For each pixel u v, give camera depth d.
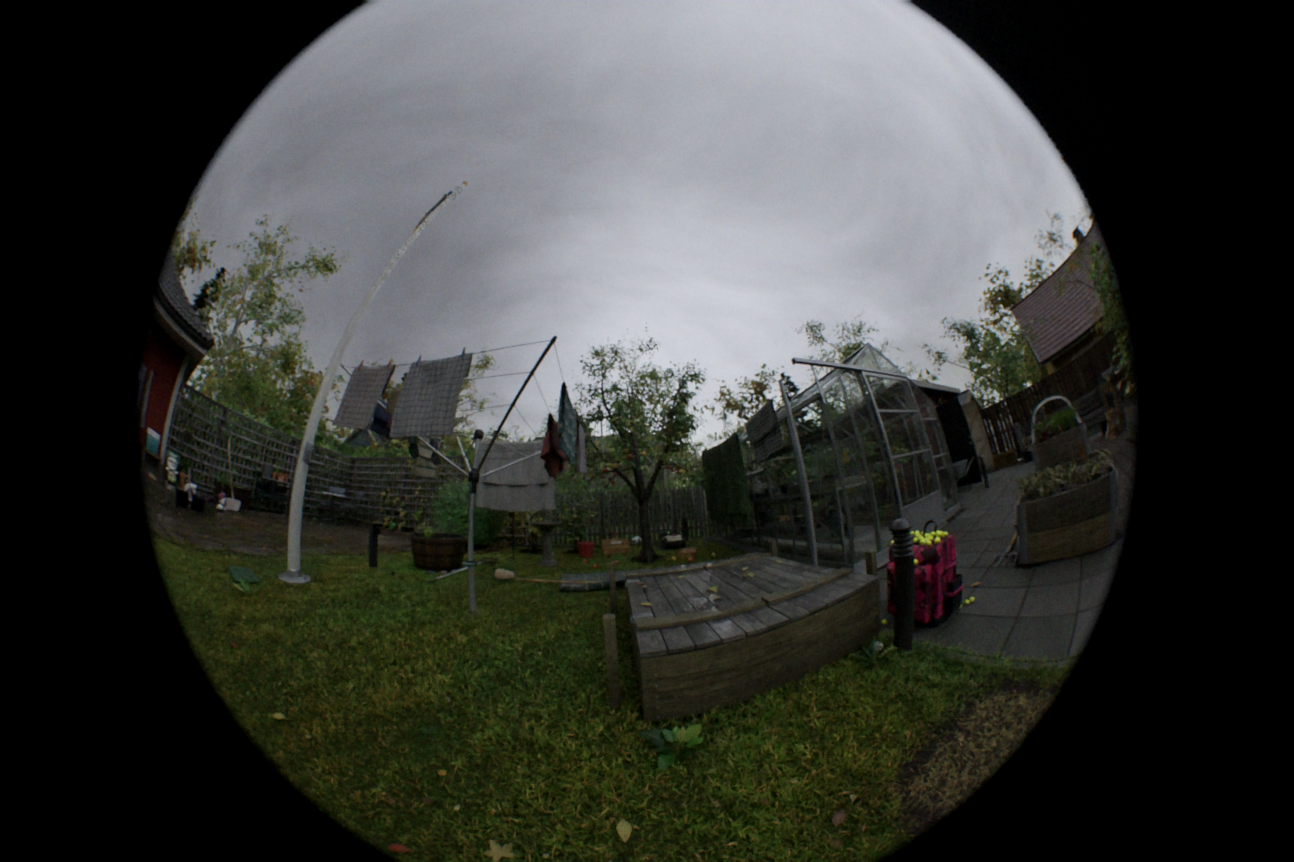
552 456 1.740
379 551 2.319
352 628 0.614
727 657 0.628
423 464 1.911
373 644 0.588
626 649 1.046
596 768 0.312
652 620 0.834
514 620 1.331
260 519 1.250
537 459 2.572
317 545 1.579
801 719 0.382
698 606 0.971
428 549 2.071
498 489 2.414
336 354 1.333
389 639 0.671
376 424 1.362
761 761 0.280
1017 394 2.077
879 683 0.381
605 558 3.619
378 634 0.683
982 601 0.363
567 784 0.242
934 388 3.588
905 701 0.242
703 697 0.565
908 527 0.622
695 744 0.386
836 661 0.604
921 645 0.423
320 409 1.189
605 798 0.213
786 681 0.584
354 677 0.330
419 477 1.847
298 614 0.414
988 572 0.485
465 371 1.076
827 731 0.300
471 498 1.594
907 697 0.247
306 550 1.271
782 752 0.283
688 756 0.341
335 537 2.241
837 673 0.539
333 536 2.252
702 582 1.320
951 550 0.569
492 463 2.482
